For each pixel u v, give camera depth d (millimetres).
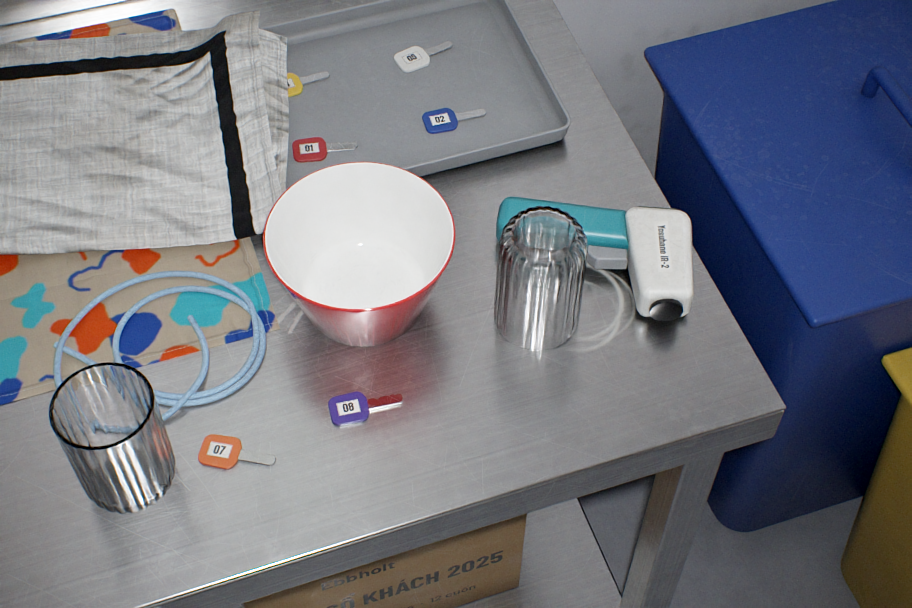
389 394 965
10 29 1183
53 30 1184
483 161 1100
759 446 1554
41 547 892
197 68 1148
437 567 1380
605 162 1101
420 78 1151
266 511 909
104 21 1192
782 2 1545
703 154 1409
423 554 1342
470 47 1174
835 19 1506
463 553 1374
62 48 1166
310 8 1206
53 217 1052
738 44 1482
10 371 972
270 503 912
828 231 1326
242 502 913
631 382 974
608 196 1080
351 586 1344
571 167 1098
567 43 1184
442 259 965
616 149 1110
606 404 963
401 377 974
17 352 982
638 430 950
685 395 968
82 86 1139
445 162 1077
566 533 1539
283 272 964
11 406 956
